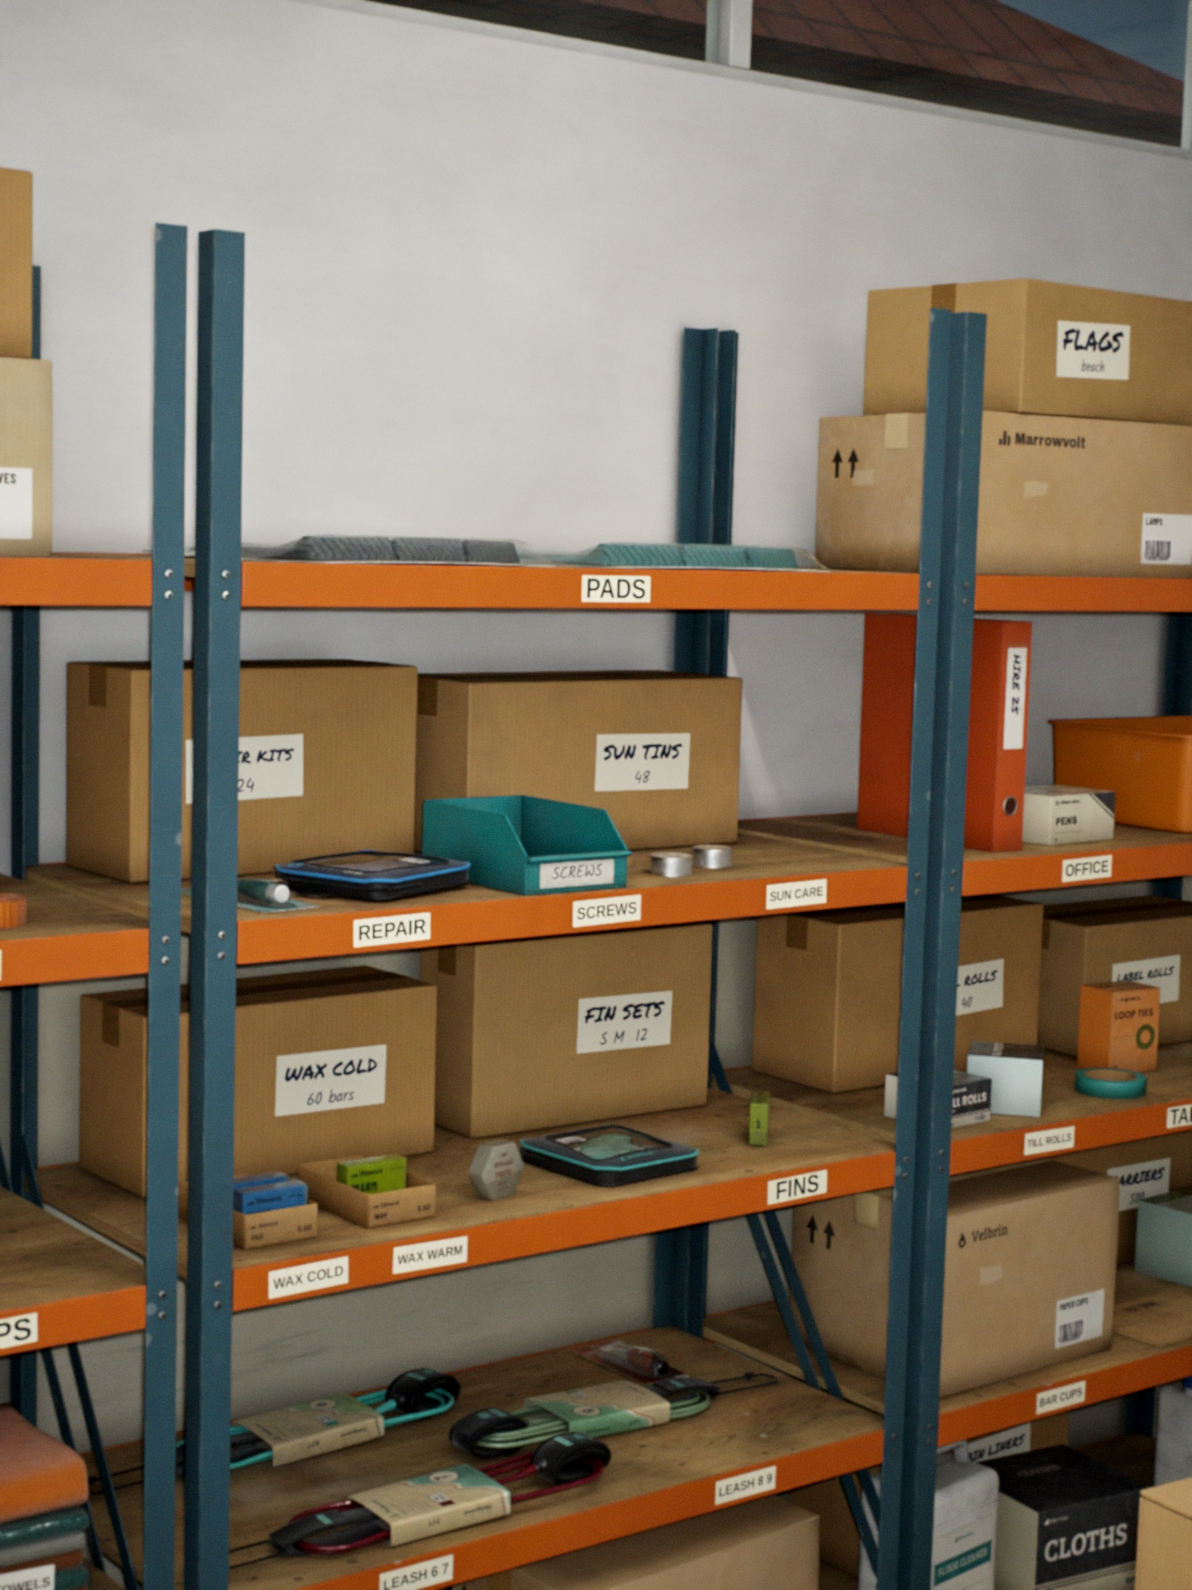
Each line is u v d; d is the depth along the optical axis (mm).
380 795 3054
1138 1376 3580
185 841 2889
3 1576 2556
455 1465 3104
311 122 3126
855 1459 3240
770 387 3634
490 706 3110
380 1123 3104
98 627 3019
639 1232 2974
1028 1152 3384
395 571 2667
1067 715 4099
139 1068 2894
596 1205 2929
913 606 3146
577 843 3005
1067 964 3872
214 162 3050
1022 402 3303
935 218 3801
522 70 3312
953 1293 3390
